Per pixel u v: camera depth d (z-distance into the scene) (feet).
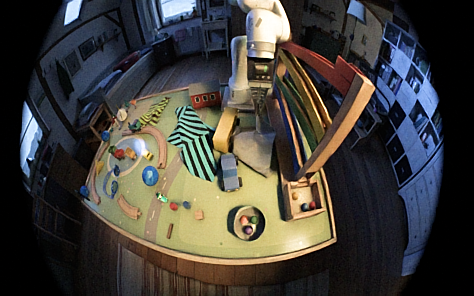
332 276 1.499
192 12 5.911
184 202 1.162
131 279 1.564
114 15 3.366
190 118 1.900
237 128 1.663
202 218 1.105
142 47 6.998
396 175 2.101
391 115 2.421
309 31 5.873
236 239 1.044
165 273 1.882
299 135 1.333
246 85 1.809
